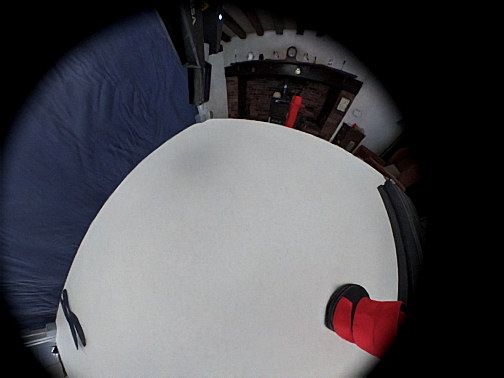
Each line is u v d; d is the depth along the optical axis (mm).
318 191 114
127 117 156
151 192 178
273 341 54
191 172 178
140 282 108
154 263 117
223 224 123
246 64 713
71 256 154
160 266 114
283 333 56
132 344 66
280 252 95
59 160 79
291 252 92
